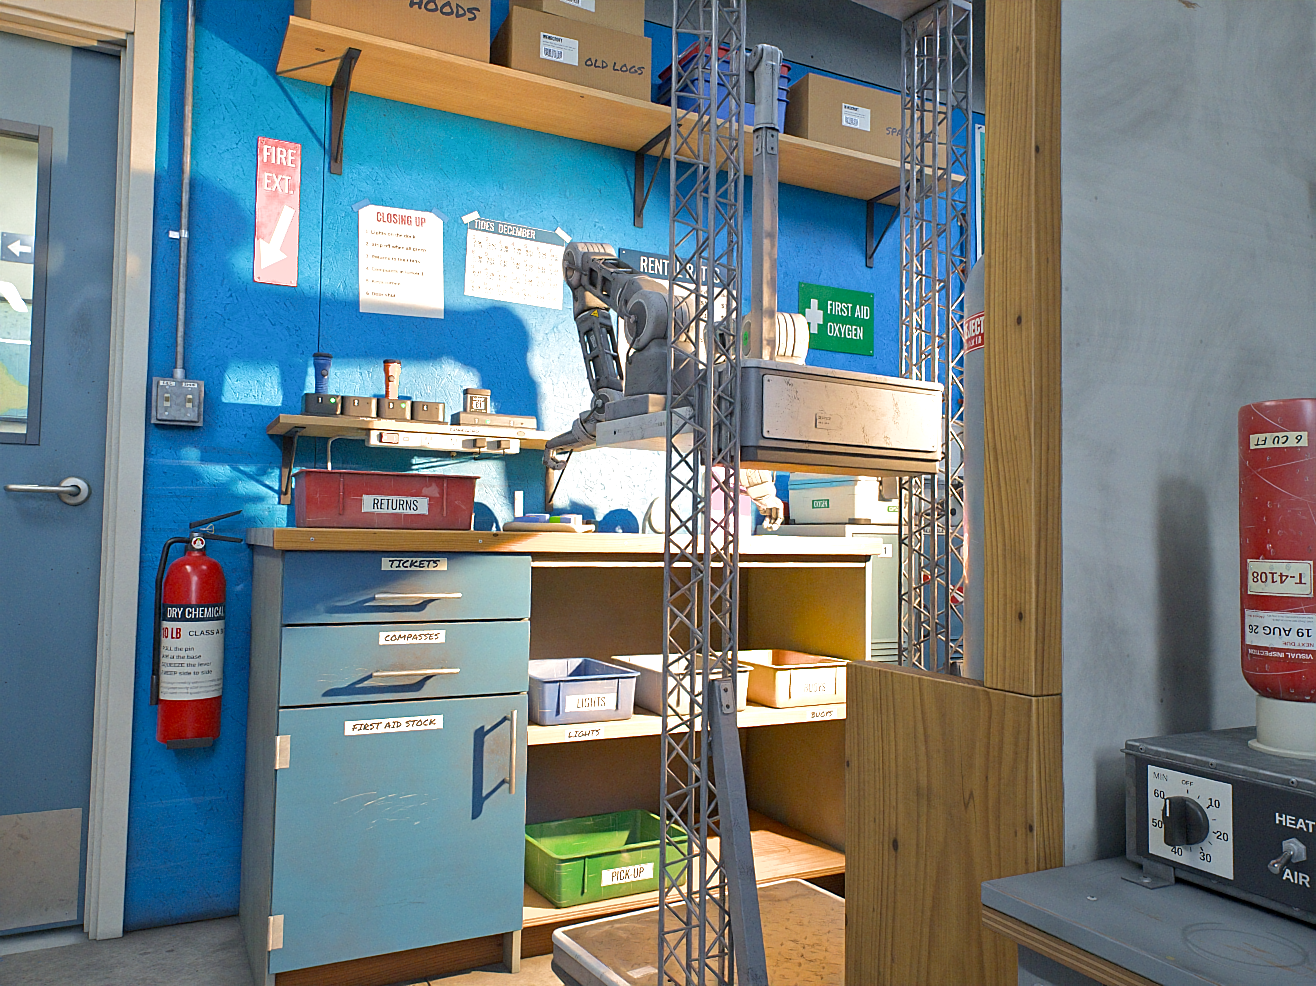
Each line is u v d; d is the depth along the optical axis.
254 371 2.436
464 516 2.079
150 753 2.306
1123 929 0.764
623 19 2.664
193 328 2.378
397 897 1.967
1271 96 1.124
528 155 2.780
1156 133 1.033
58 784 2.287
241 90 2.446
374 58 2.385
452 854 2.019
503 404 2.721
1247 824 0.808
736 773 1.458
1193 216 1.055
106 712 2.267
